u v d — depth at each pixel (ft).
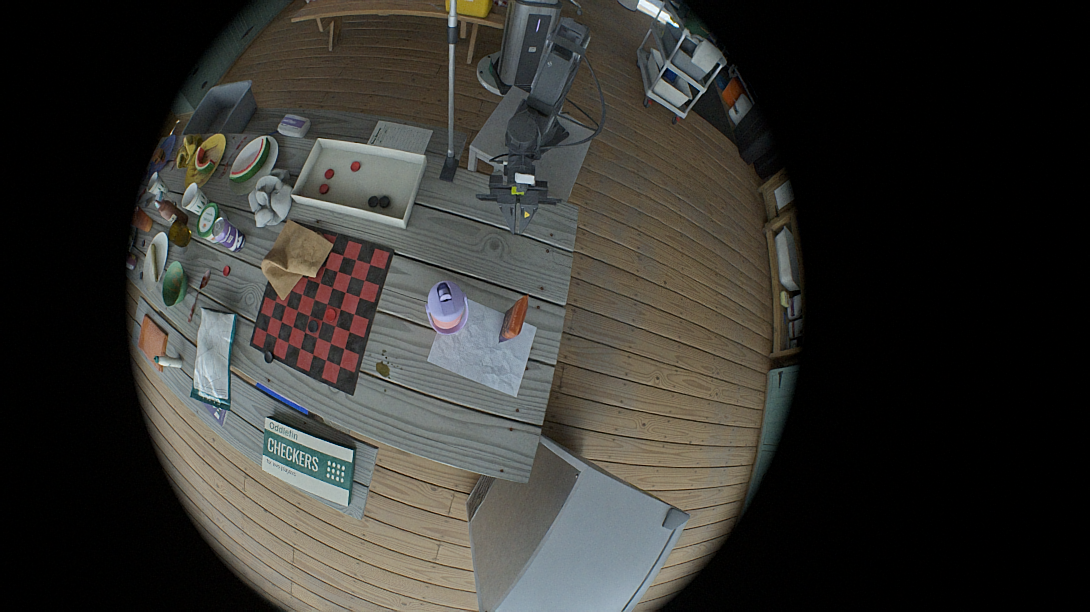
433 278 2.458
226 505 3.748
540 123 1.861
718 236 5.647
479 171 5.557
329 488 2.776
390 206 2.572
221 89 3.615
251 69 6.274
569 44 1.626
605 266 5.230
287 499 3.987
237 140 2.735
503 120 2.989
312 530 3.893
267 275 2.348
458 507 4.200
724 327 5.116
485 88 6.070
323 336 2.293
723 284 5.356
